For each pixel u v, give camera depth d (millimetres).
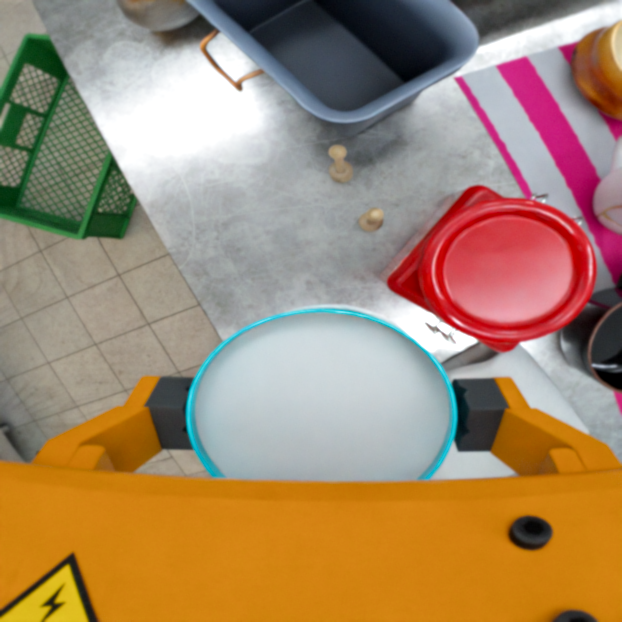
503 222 308
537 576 55
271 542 63
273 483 76
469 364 446
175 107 436
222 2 348
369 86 412
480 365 422
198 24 418
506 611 50
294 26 407
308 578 57
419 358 114
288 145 433
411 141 422
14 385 1525
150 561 60
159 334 1434
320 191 438
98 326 1450
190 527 66
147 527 66
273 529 66
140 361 1457
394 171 429
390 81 409
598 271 425
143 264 1402
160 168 449
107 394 1490
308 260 451
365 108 297
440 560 59
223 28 288
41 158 1371
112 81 437
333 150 325
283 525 66
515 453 105
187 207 453
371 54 405
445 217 347
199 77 429
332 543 63
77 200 1378
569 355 416
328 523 67
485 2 388
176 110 437
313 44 409
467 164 421
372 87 412
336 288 453
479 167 420
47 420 1536
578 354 394
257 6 376
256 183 443
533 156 411
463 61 277
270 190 443
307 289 456
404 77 399
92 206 1137
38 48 1131
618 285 410
